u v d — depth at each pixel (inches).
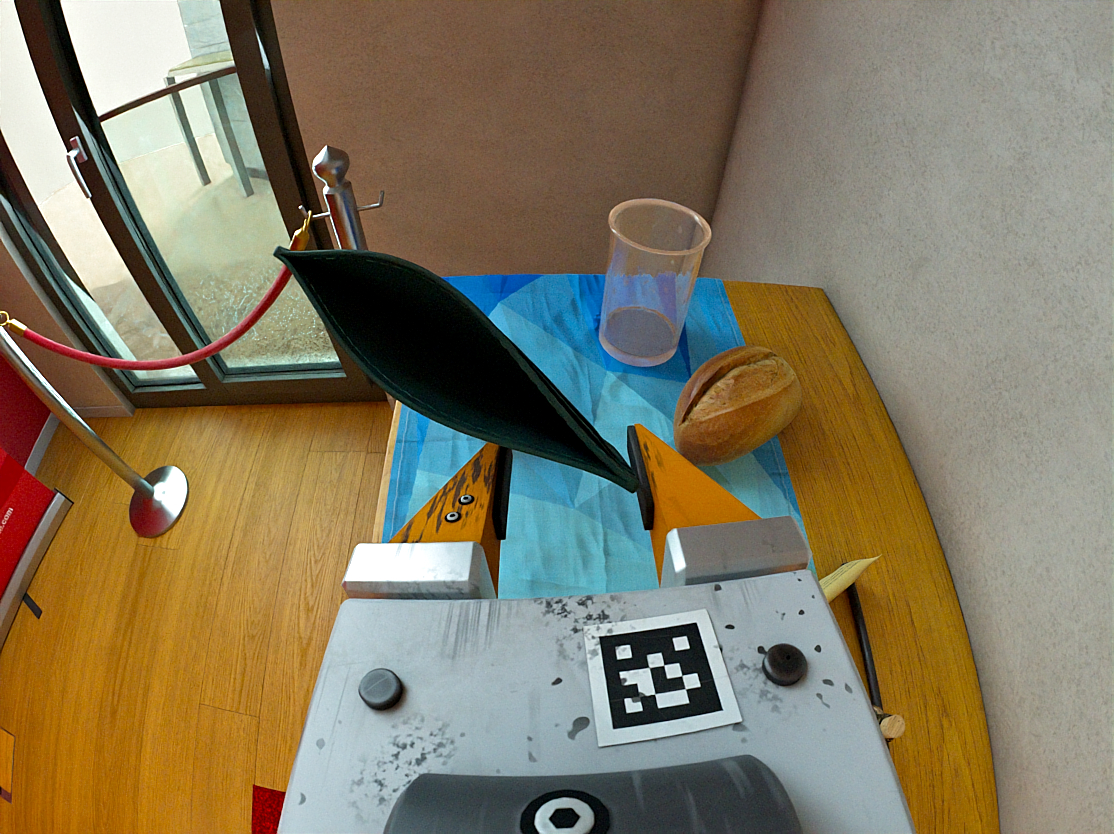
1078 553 8.93
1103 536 8.05
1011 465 12.16
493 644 2.54
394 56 28.31
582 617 2.66
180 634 42.65
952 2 10.31
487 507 4.03
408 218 40.16
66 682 35.56
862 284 20.83
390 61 28.59
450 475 17.00
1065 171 8.37
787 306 23.27
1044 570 10.23
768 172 29.40
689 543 3.29
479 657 2.47
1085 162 7.49
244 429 59.89
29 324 42.05
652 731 2.04
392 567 3.27
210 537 50.23
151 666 39.72
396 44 27.57
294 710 39.85
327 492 55.01
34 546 43.00
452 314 4.86
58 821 24.14
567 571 15.08
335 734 2.05
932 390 16.40
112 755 32.12
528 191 38.84
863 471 17.50
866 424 18.92
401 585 3.16
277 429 60.11
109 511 50.55
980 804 9.32
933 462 16.35
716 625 2.52
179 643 42.01
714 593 2.71
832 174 22.00
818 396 19.74
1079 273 8.75
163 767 33.13
